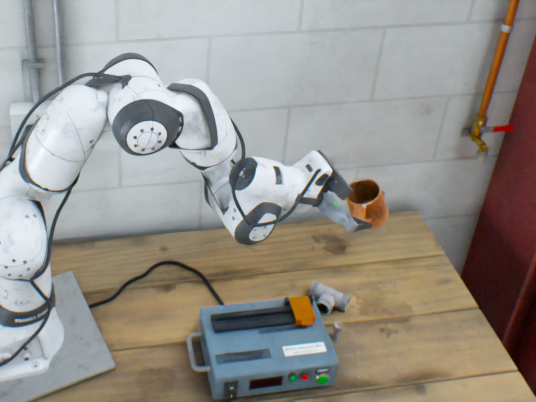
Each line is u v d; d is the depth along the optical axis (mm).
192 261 1778
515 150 1847
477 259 2054
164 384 1494
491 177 1961
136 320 1627
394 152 1866
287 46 1654
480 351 1578
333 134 1805
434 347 1584
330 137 1808
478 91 1805
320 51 1674
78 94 1269
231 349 1476
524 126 1805
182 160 1774
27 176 1296
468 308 1678
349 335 1606
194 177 1807
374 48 1693
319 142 1811
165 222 1868
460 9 1674
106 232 1855
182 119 1271
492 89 1755
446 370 1537
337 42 1669
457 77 1773
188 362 1539
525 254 1832
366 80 1736
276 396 1477
